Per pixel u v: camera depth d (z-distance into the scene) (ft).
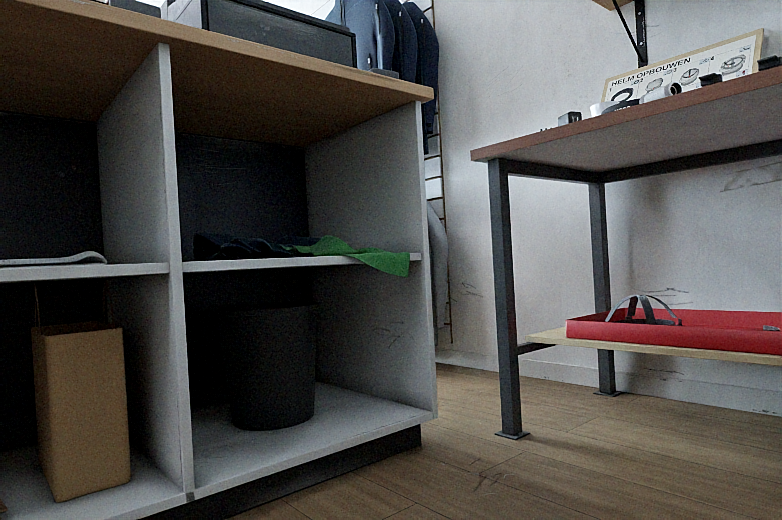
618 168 5.484
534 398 5.733
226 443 3.831
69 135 4.299
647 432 4.468
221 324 4.159
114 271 2.831
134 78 3.421
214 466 3.387
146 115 3.244
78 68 3.306
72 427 3.008
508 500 3.363
